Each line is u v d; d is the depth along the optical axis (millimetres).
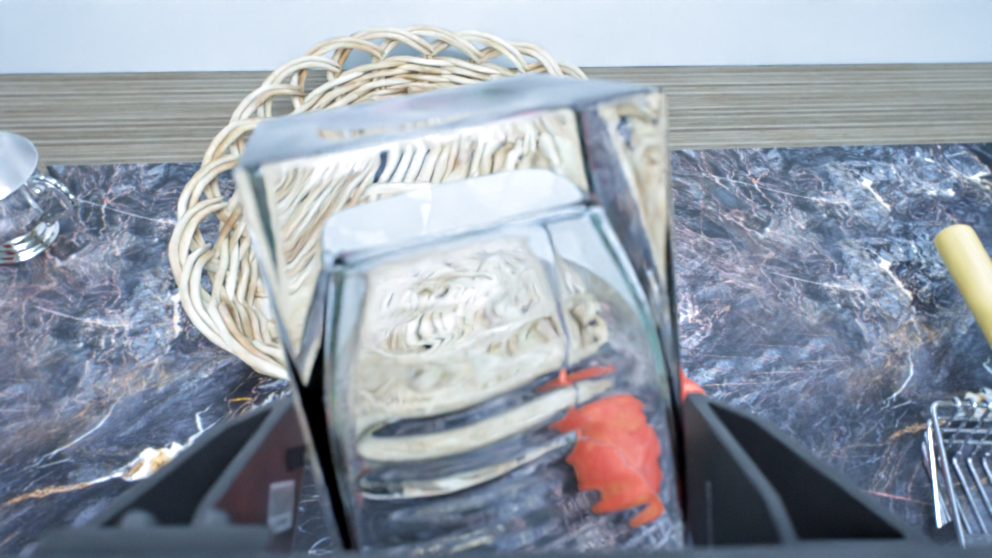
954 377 461
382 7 602
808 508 114
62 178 535
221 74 633
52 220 465
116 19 587
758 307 490
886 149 615
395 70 597
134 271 480
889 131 634
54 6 572
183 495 114
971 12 668
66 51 605
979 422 399
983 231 554
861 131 631
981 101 673
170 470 110
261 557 62
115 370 429
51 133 569
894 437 429
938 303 502
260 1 587
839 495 108
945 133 637
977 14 671
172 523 114
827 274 514
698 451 123
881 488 407
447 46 596
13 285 467
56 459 391
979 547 62
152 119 587
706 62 683
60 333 444
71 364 430
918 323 489
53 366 429
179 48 614
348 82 583
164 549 66
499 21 625
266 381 430
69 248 490
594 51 660
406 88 606
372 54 581
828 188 577
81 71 621
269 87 522
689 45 665
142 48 610
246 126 493
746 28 657
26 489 379
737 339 471
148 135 574
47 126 574
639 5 626
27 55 604
